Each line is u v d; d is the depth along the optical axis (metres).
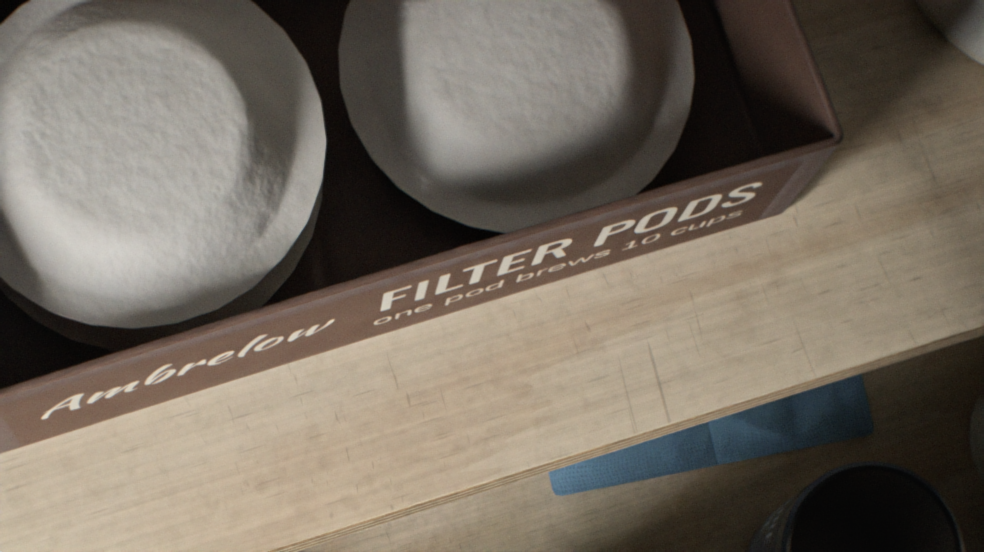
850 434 1.015
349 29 0.525
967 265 0.541
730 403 0.534
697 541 1.007
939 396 1.020
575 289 0.536
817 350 0.537
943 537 0.926
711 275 0.538
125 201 0.482
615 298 0.536
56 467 0.526
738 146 0.538
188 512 0.526
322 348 0.523
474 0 0.516
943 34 0.546
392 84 0.518
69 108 0.484
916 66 0.547
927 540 0.947
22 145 0.483
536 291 0.536
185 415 0.529
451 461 0.530
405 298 0.498
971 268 0.541
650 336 0.535
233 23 0.498
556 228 0.478
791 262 0.539
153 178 0.483
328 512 0.527
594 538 1.005
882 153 0.544
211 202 0.483
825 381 0.546
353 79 0.523
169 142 0.484
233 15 0.499
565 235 0.486
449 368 0.533
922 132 0.545
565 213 0.521
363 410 0.530
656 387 0.534
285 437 0.529
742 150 0.538
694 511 1.008
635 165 0.523
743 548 1.007
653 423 0.533
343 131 0.535
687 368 0.535
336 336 0.515
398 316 0.515
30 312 0.513
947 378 1.021
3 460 0.526
